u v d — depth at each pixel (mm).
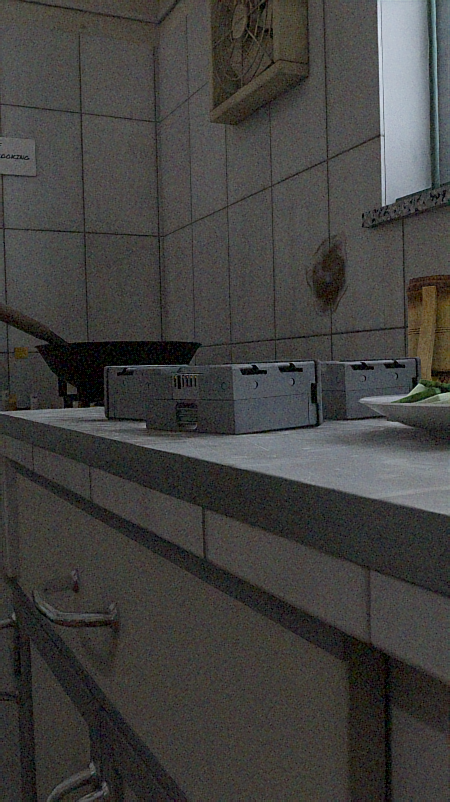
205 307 1820
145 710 504
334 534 265
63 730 758
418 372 657
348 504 256
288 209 1458
